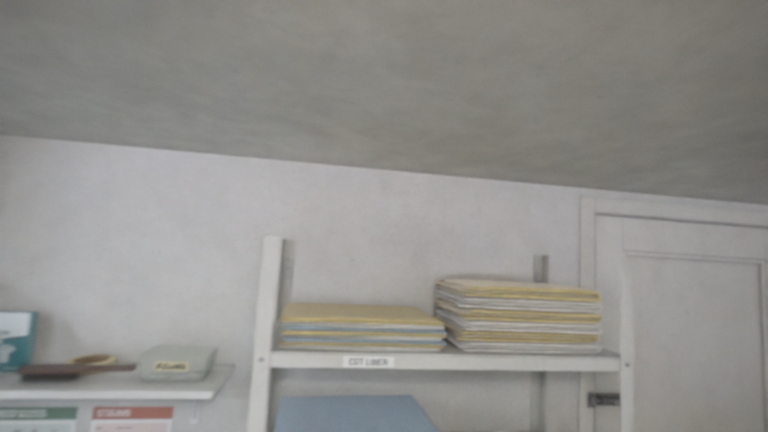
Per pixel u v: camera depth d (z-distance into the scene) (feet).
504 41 1.557
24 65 2.043
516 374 4.129
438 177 4.182
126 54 1.854
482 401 4.045
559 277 4.306
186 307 3.669
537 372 4.155
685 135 2.516
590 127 2.472
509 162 3.474
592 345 2.998
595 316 3.007
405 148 3.214
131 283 3.611
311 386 3.786
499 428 4.048
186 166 3.779
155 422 3.534
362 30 1.538
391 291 3.993
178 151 3.779
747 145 2.641
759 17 1.321
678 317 4.549
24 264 3.485
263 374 2.523
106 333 3.542
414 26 1.490
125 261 3.619
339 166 4.020
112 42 1.748
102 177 3.651
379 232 4.027
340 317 2.735
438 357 2.723
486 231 4.216
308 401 3.437
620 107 2.135
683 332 4.542
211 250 3.749
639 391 4.386
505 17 1.402
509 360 2.804
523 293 2.963
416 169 3.979
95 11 1.514
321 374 3.811
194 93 2.291
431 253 4.096
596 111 2.209
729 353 4.616
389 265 4.013
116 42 1.745
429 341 2.810
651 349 4.456
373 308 3.285
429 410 3.949
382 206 4.056
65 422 3.421
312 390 3.785
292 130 2.902
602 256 4.413
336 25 1.514
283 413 3.132
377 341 2.746
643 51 1.570
